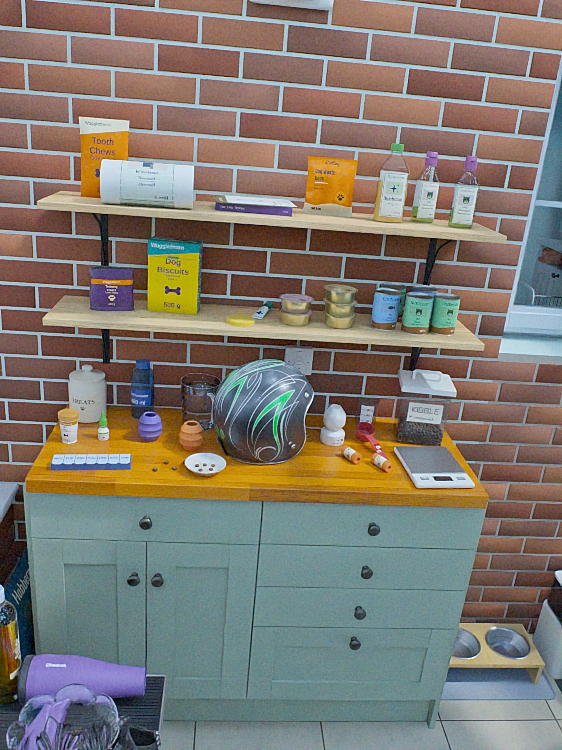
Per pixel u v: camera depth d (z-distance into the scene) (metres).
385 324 1.834
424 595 1.854
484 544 2.354
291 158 1.818
